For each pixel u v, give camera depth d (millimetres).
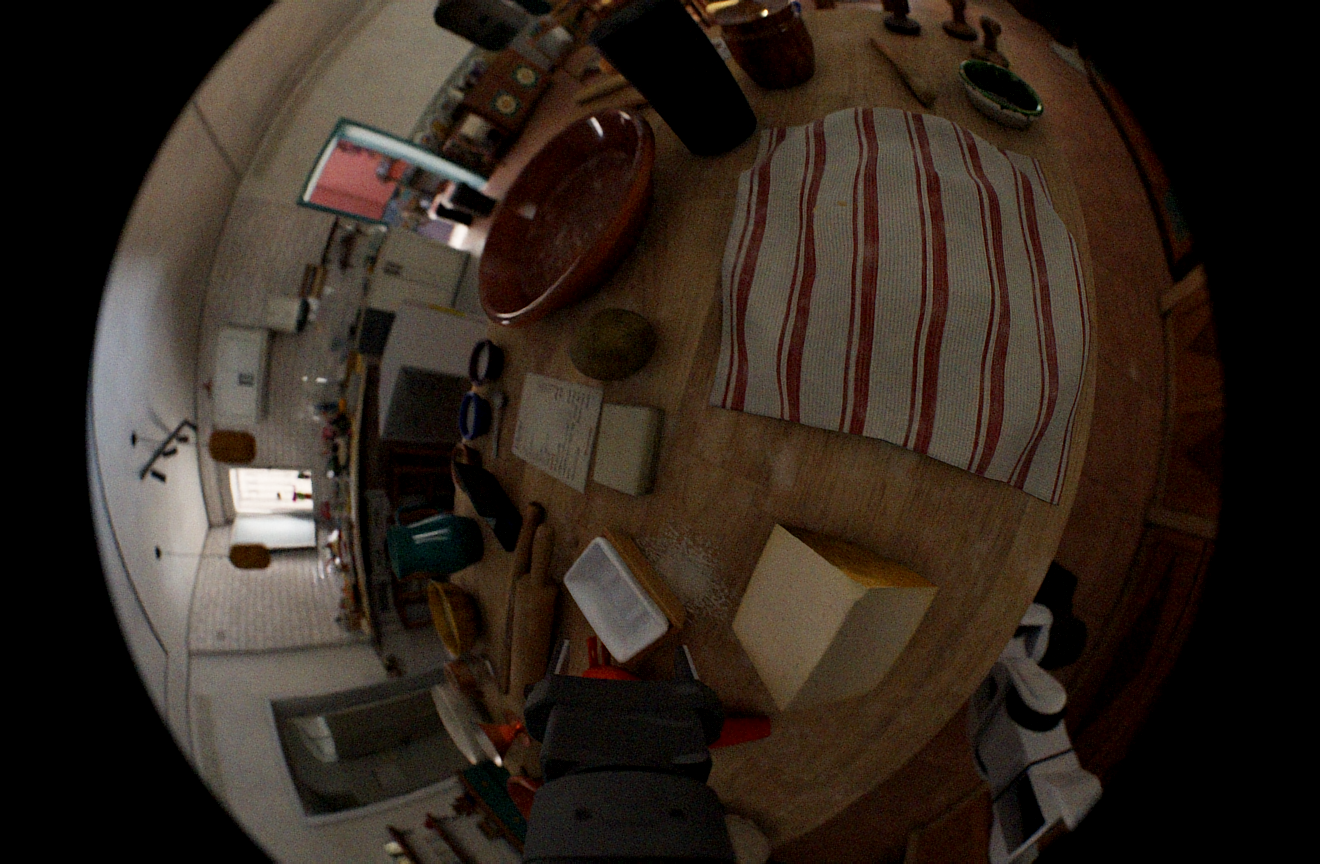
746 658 263
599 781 79
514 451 477
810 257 224
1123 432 282
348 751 1018
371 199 4142
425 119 1905
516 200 447
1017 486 145
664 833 56
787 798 205
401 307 1112
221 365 1029
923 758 558
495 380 520
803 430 253
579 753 104
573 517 397
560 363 426
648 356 313
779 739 229
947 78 122
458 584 620
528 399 462
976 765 167
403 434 1252
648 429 309
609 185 384
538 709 136
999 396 143
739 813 230
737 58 224
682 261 326
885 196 174
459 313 1395
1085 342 89
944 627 167
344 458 1533
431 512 1849
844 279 199
